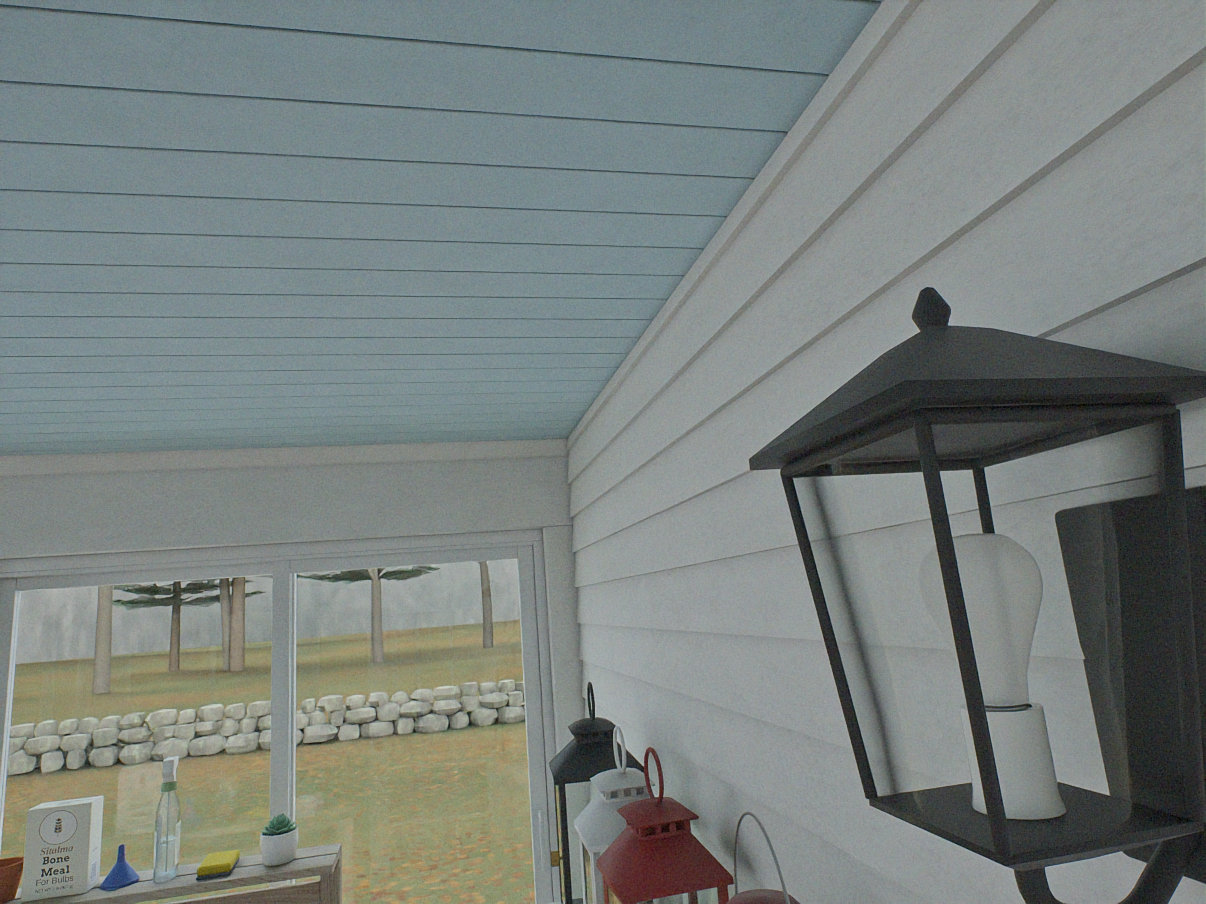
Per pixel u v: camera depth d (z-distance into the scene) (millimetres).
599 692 1875
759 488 916
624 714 1613
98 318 1129
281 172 802
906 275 621
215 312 1141
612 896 1012
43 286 1015
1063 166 467
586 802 2042
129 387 1451
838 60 698
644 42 656
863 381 398
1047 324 470
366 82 678
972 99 541
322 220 904
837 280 718
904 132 604
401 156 791
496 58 661
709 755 1103
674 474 1233
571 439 2133
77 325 1148
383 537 2133
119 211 851
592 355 1479
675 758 1289
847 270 700
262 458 2036
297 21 603
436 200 880
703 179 881
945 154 567
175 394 1516
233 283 1050
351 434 1955
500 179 847
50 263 958
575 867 2001
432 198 875
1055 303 465
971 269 545
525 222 947
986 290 527
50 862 1636
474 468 2172
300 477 2066
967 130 544
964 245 554
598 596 1868
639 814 965
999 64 515
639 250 1048
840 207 705
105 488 1959
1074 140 446
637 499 1464
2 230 871
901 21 613
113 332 1185
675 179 876
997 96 515
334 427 1871
